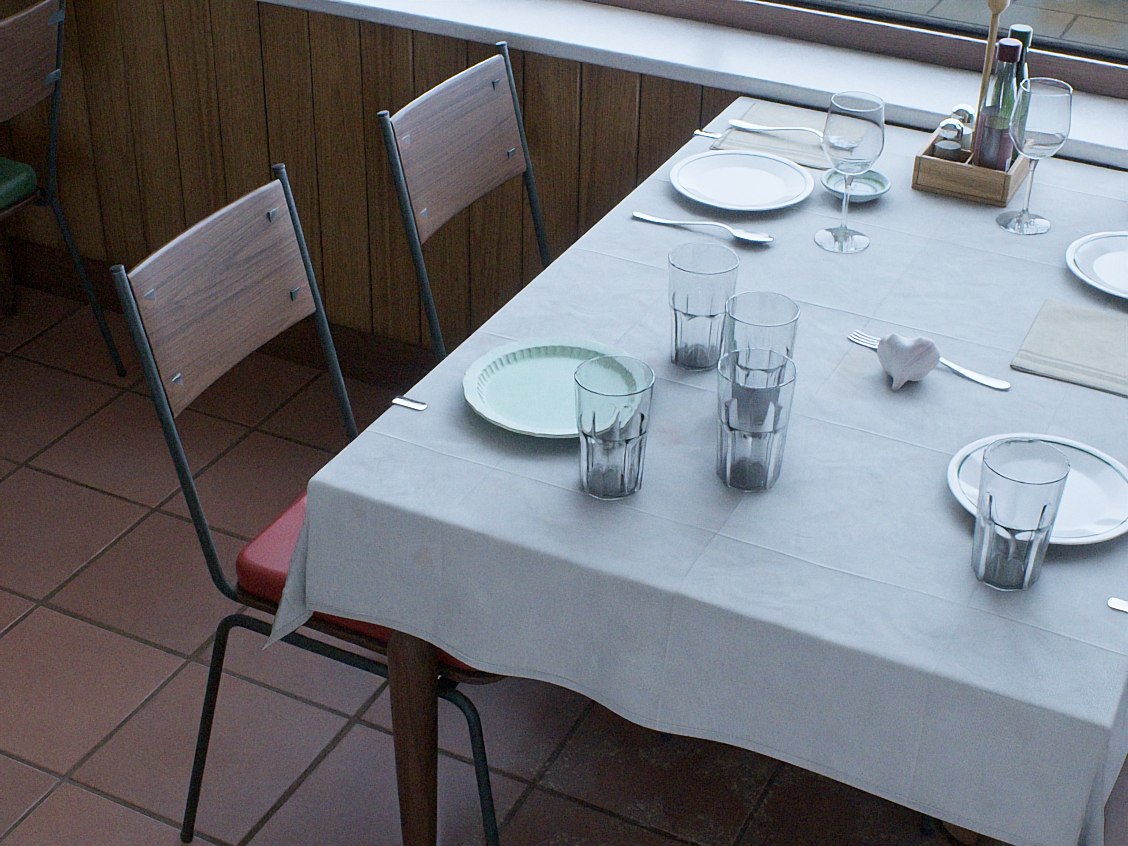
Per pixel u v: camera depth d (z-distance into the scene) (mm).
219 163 3290
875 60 2744
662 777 2464
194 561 2877
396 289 3242
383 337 3309
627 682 1664
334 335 3350
